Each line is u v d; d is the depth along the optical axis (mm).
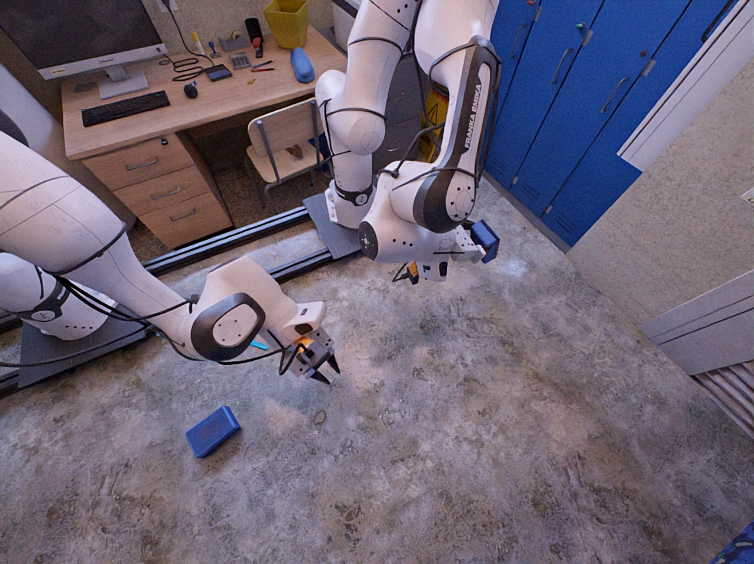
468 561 589
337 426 710
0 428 707
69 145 1230
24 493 644
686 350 863
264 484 652
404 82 1767
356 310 863
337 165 783
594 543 603
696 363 854
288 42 1628
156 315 463
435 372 774
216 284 458
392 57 591
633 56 1157
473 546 600
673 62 1069
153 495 642
